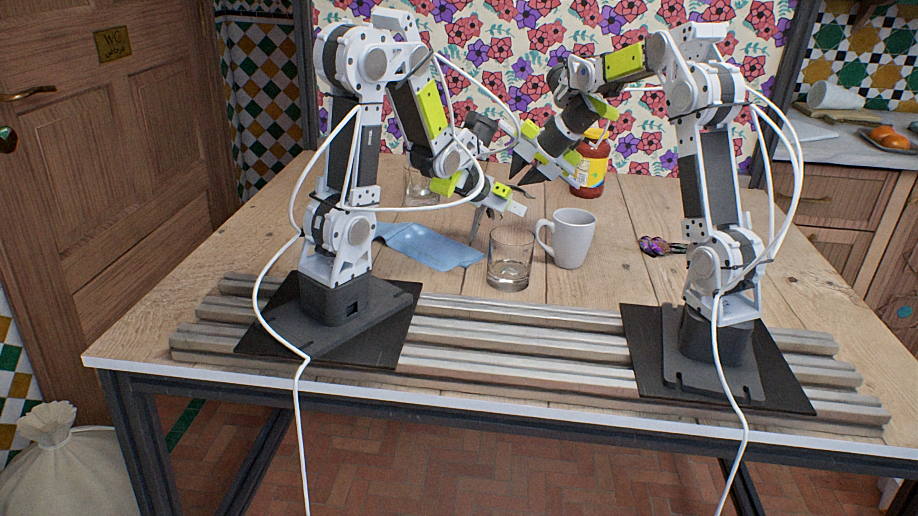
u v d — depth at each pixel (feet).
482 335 2.946
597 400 2.711
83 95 5.147
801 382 2.880
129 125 5.743
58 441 4.060
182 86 6.627
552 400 2.737
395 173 5.201
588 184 4.837
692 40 2.634
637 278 3.803
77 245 5.202
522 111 5.349
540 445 6.132
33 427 4.001
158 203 6.342
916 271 6.182
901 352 3.245
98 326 5.627
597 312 3.186
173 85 6.450
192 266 3.632
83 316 5.396
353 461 5.809
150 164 6.188
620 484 5.741
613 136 5.372
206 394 2.928
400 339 2.848
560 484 5.702
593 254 4.061
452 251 3.942
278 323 2.852
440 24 5.075
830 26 6.862
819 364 2.891
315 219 2.716
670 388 2.641
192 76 6.790
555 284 3.681
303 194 4.689
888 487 5.500
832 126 6.438
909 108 7.203
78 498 3.972
